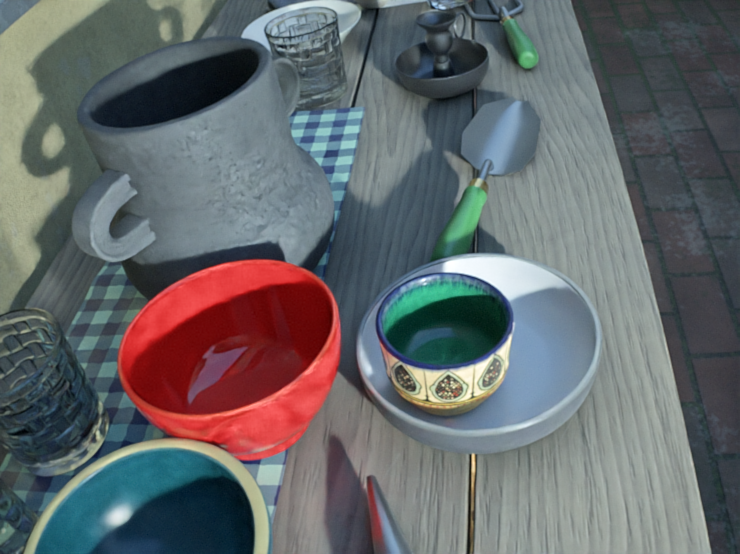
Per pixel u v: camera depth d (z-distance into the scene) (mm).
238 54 584
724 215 1795
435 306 512
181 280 515
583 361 490
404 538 414
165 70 602
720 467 1279
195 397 513
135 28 976
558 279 522
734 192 1856
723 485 1251
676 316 1575
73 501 415
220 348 538
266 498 470
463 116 791
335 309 464
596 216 626
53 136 784
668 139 2088
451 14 809
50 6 778
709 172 1938
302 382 422
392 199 697
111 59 911
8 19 655
